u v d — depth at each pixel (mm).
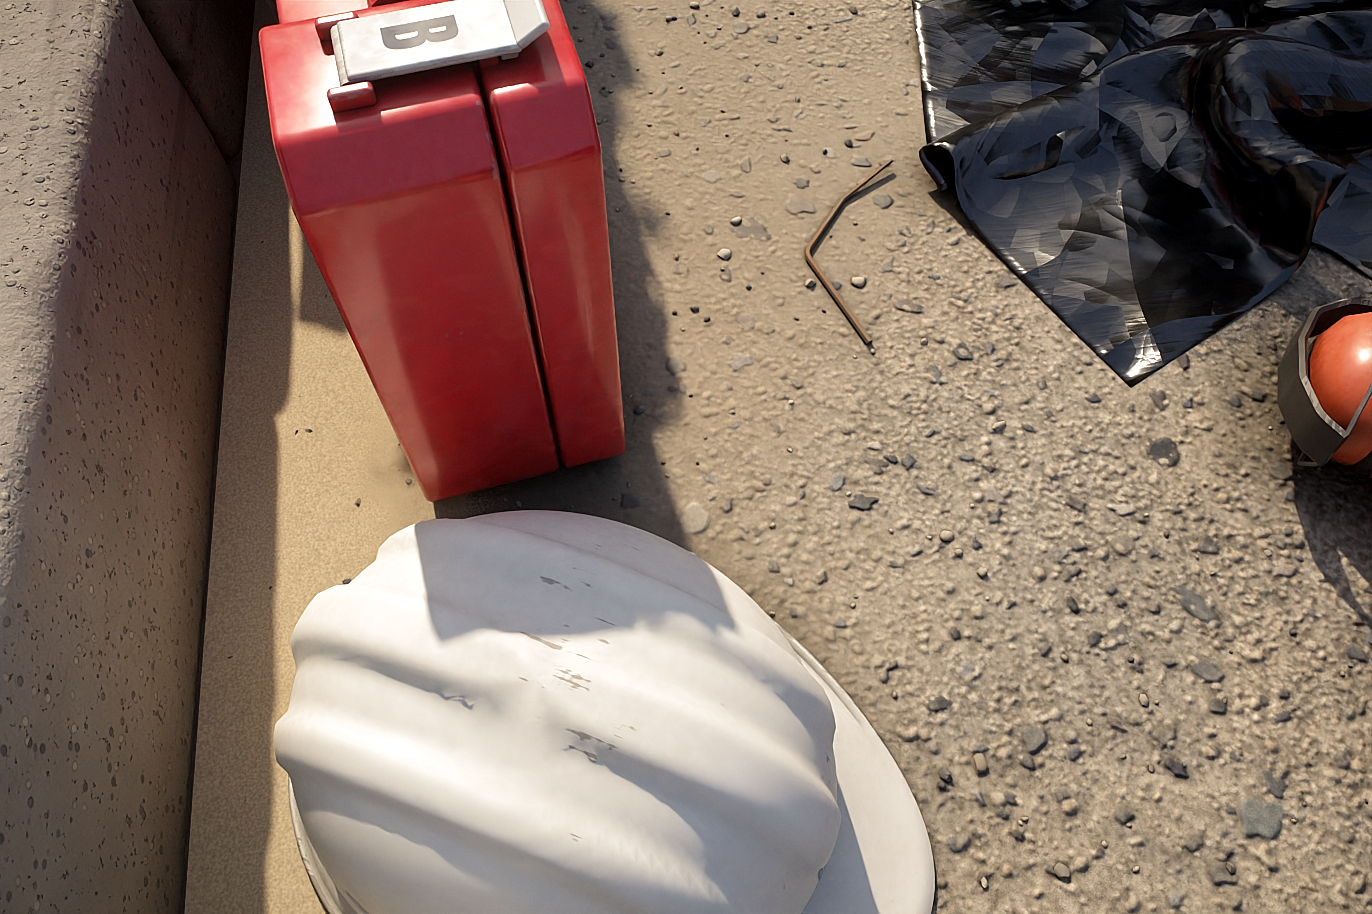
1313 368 578
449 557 427
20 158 469
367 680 400
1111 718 533
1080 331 650
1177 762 522
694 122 733
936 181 695
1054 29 780
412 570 427
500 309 443
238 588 558
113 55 531
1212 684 542
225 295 651
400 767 378
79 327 458
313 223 372
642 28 780
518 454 548
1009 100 747
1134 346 645
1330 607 563
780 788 390
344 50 368
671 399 622
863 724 526
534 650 394
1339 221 696
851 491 594
